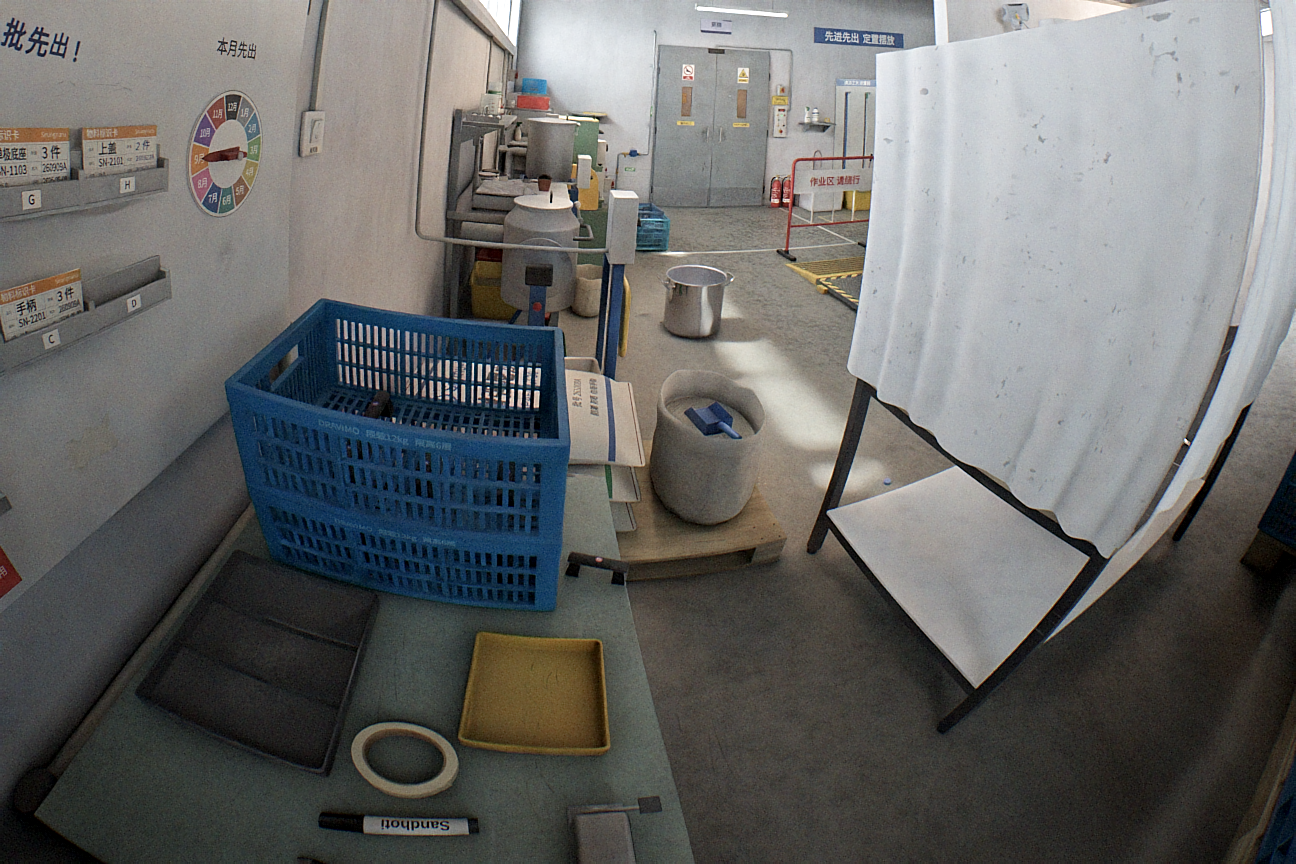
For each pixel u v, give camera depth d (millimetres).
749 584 747
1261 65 236
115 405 242
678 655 490
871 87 6787
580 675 210
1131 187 424
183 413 341
